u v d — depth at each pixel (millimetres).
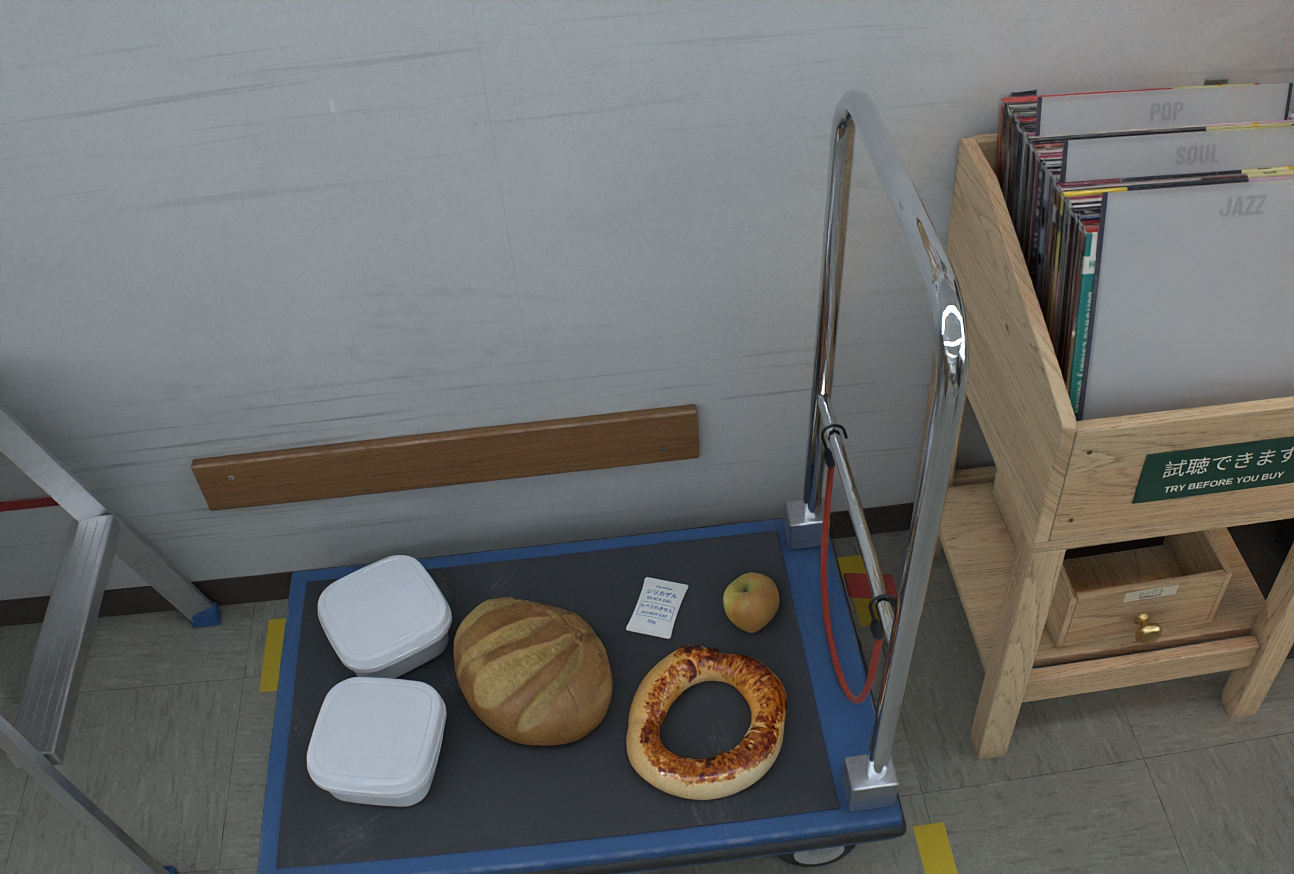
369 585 1530
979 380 1406
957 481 1730
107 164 1300
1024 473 1281
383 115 1303
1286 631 1457
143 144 1289
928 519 1030
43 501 1567
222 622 1802
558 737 1390
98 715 1687
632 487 1744
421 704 1400
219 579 1785
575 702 1389
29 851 1531
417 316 1495
